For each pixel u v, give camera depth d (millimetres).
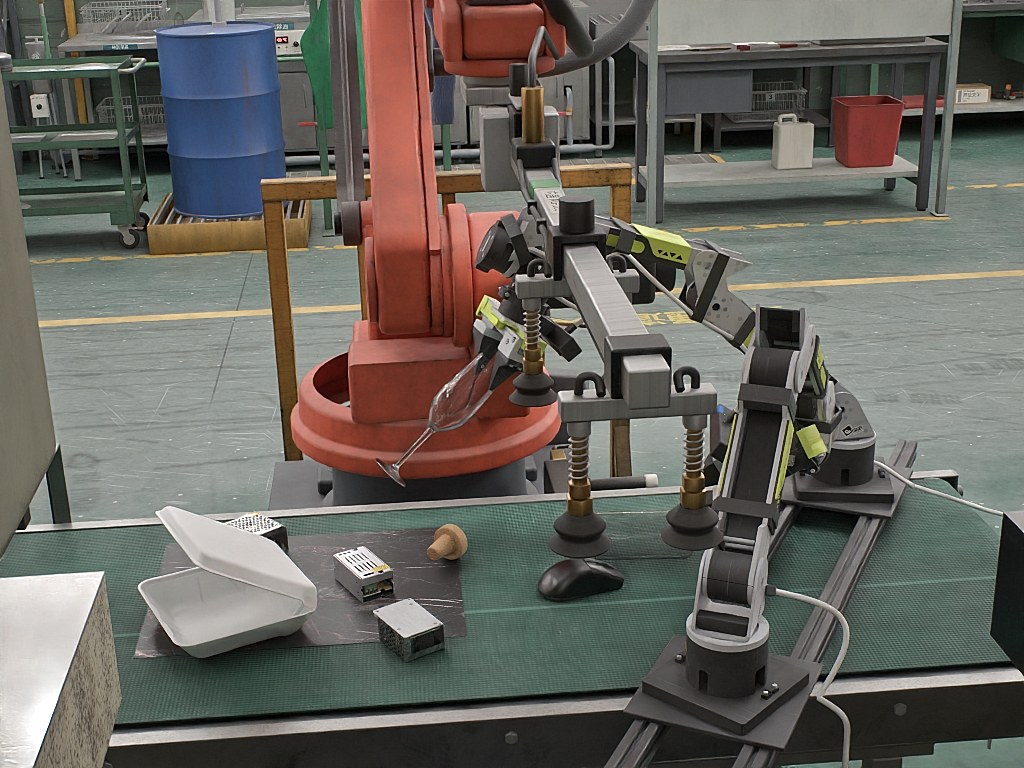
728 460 1677
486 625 1877
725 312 2023
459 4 1679
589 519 881
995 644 1801
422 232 2226
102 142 6774
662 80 6973
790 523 2115
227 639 1794
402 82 2334
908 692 1719
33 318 369
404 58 2350
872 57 7039
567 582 1926
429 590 1969
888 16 6885
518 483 2554
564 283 1097
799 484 2146
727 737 1568
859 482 2137
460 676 1761
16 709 1284
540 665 1781
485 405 2334
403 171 2270
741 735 1567
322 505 2634
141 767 1660
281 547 2081
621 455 3142
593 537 879
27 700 1298
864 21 6883
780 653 1793
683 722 1593
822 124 8902
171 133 6892
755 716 1576
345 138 2627
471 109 8646
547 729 1692
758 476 1691
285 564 1888
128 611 1936
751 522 1670
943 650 1790
